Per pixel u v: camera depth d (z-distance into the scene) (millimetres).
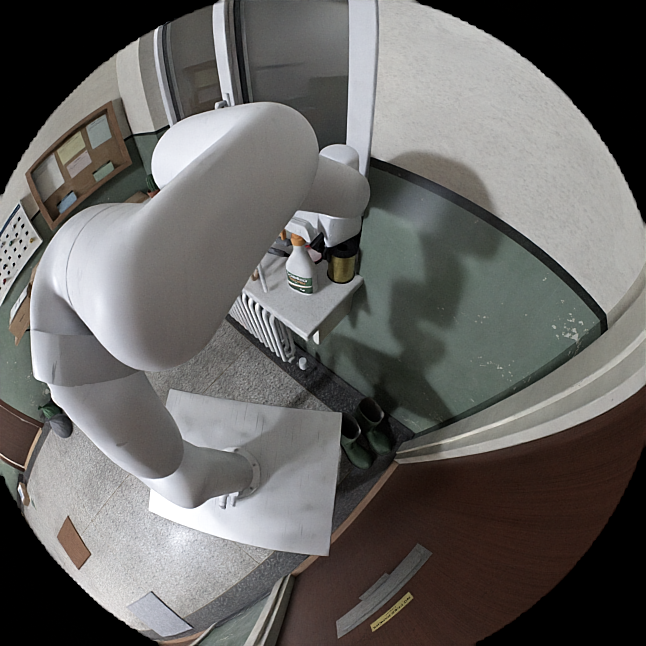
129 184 1223
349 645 216
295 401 1497
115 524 1011
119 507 1087
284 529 464
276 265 739
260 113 103
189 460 275
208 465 292
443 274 505
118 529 996
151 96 620
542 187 225
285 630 418
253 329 1402
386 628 224
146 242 77
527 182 241
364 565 578
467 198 344
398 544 540
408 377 928
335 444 563
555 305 330
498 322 471
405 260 556
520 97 138
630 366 129
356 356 1116
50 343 101
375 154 399
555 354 385
